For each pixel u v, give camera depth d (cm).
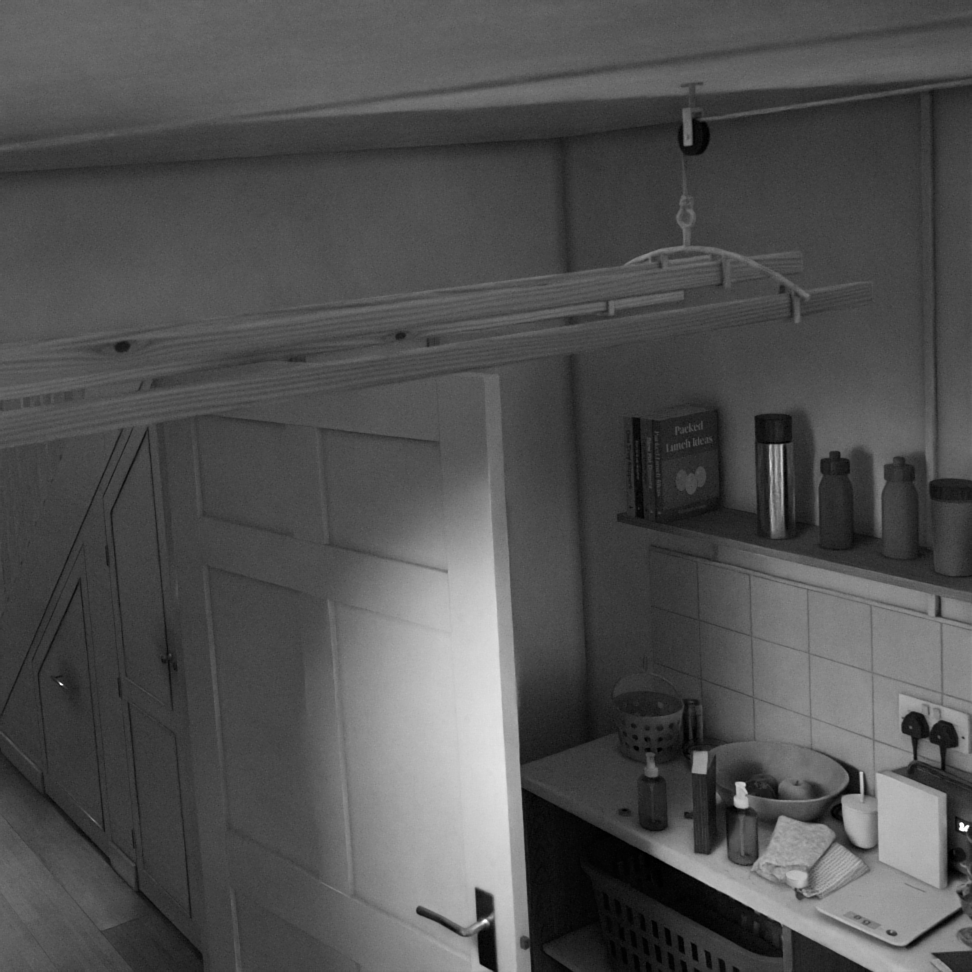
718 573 306.0
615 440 331.5
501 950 224.0
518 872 220.8
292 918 272.3
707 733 315.5
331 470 244.4
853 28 123.5
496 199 326.4
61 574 468.2
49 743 507.1
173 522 287.6
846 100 151.8
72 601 461.3
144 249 281.8
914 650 263.0
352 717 249.5
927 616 259.3
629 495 301.3
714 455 299.5
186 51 98.4
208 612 282.5
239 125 185.5
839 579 277.5
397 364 140.1
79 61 98.9
